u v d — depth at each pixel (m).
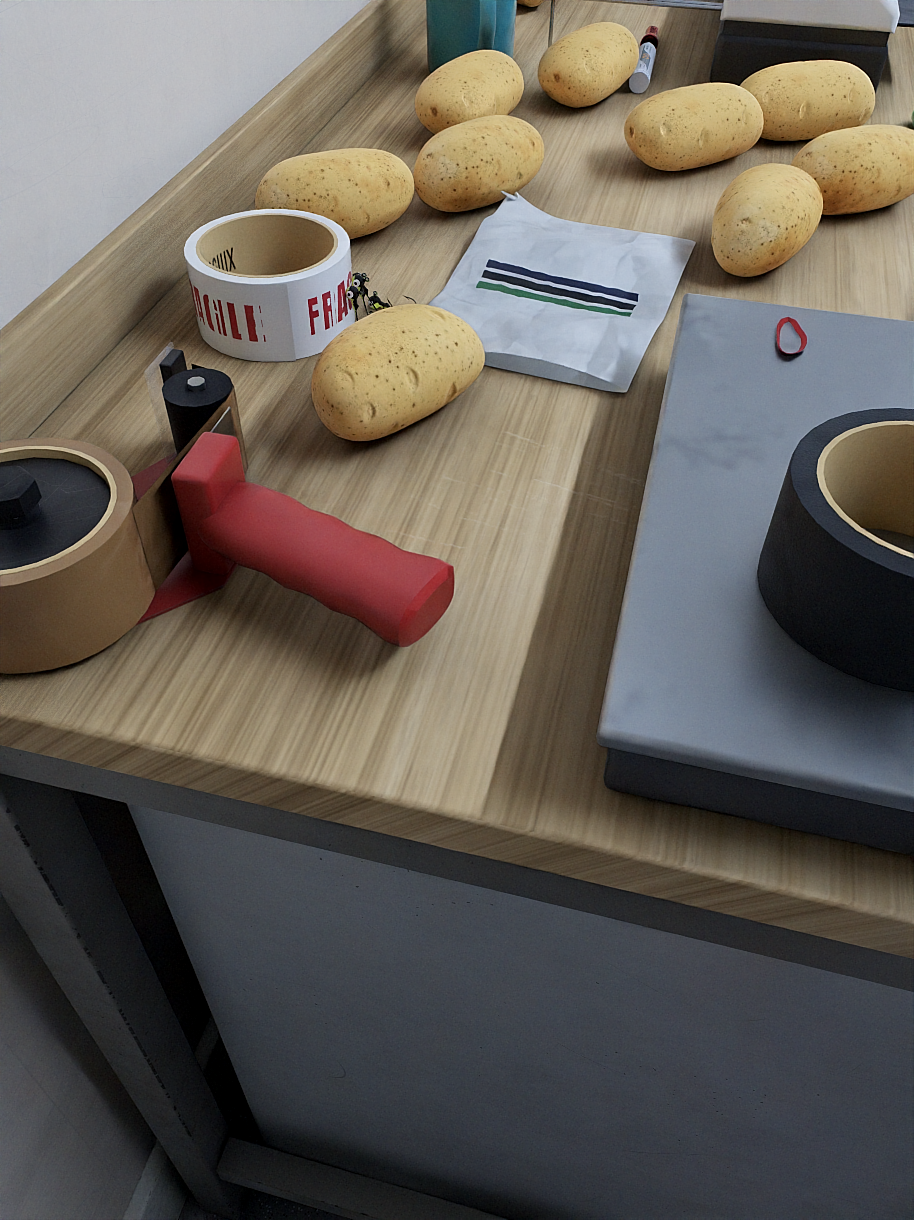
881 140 0.668
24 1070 0.690
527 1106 0.711
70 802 0.523
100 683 0.395
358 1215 0.877
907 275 0.644
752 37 0.833
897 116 0.842
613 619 0.423
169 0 0.618
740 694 0.336
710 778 0.334
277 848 0.534
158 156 0.637
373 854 0.419
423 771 0.367
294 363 0.563
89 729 0.380
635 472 0.495
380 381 0.473
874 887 0.336
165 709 0.386
